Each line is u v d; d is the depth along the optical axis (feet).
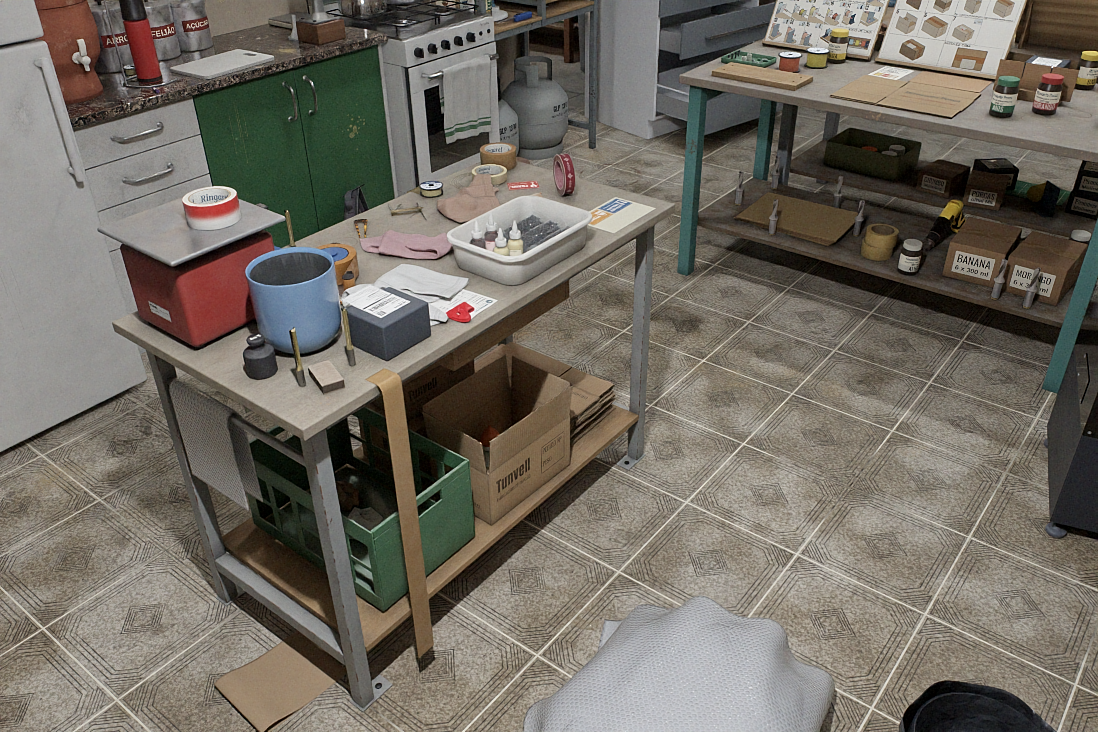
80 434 9.409
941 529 8.041
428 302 6.192
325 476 5.470
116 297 9.384
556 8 14.512
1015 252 10.013
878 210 12.063
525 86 15.411
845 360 10.354
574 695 5.978
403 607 6.655
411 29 12.067
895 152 13.040
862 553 7.811
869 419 9.412
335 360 5.628
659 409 9.619
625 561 7.776
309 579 6.902
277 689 6.716
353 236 7.139
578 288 11.897
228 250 5.663
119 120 9.404
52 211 8.590
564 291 7.102
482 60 12.481
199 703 6.649
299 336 5.517
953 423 9.332
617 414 8.609
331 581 5.954
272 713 6.493
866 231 10.852
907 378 10.030
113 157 9.480
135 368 9.823
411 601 6.329
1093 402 7.205
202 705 6.635
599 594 7.469
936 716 5.678
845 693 6.638
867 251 10.853
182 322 5.646
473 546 7.169
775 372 10.171
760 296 11.640
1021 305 9.890
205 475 6.505
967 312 11.218
